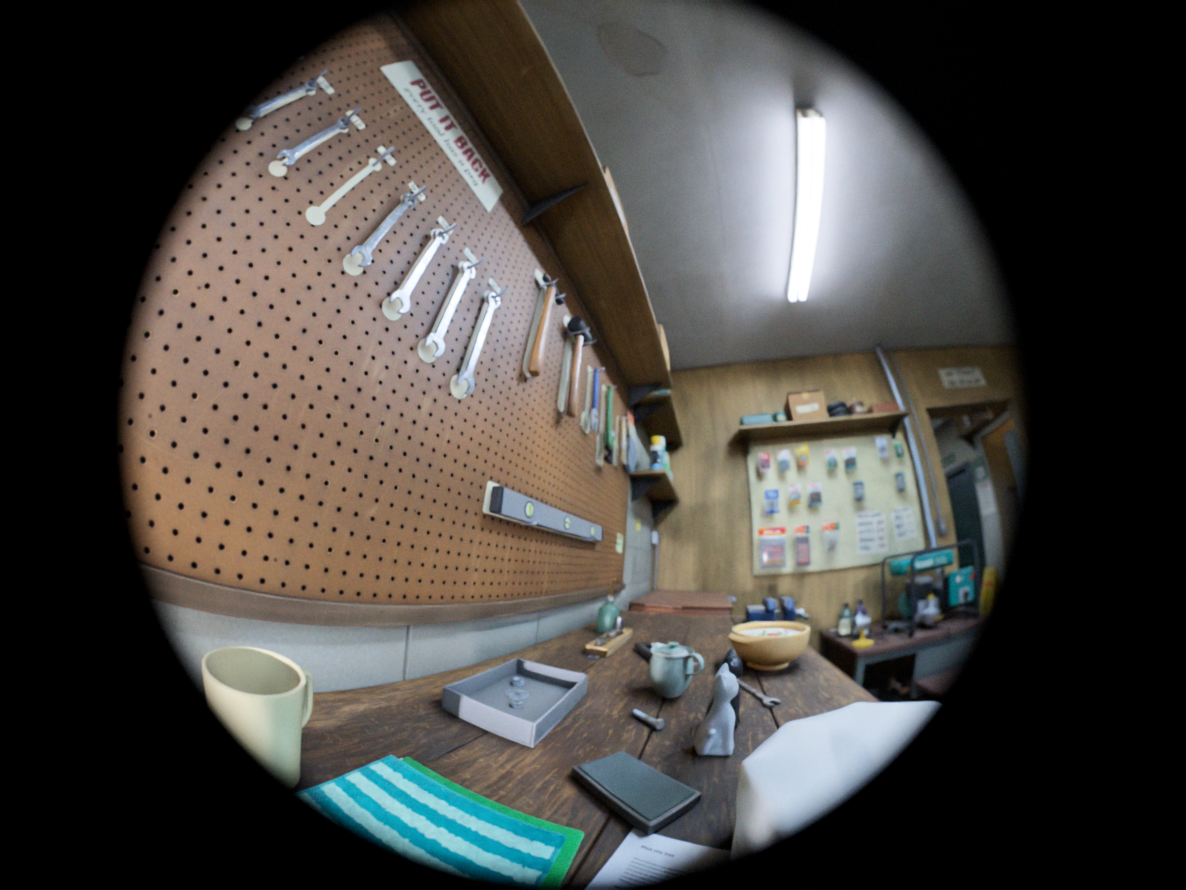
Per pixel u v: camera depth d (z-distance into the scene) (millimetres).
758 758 112
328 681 230
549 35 614
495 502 551
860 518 1537
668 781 162
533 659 543
